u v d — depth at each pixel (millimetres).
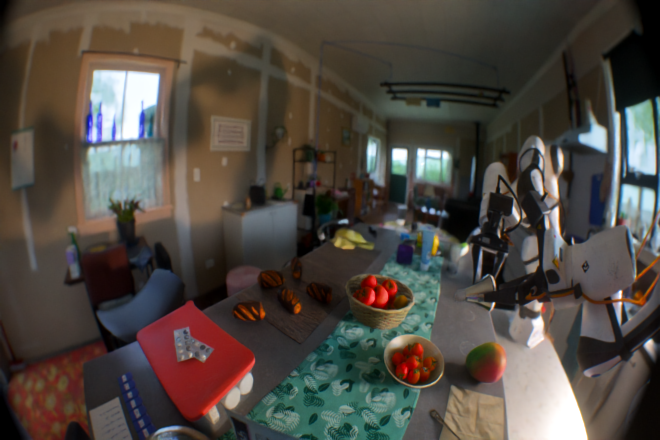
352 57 3287
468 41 1973
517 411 283
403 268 977
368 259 1070
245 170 2586
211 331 407
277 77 2827
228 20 1916
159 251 1430
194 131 1899
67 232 775
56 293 607
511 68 2040
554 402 209
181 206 1871
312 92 3599
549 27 863
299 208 3674
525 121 2506
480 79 2850
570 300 136
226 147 2279
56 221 666
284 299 657
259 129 2697
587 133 640
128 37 1030
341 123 4659
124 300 1019
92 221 1006
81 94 756
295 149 3321
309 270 939
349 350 515
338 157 4702
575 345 413
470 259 1035
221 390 275
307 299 732
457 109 4981
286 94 3045
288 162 3293
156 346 311
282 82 2931
